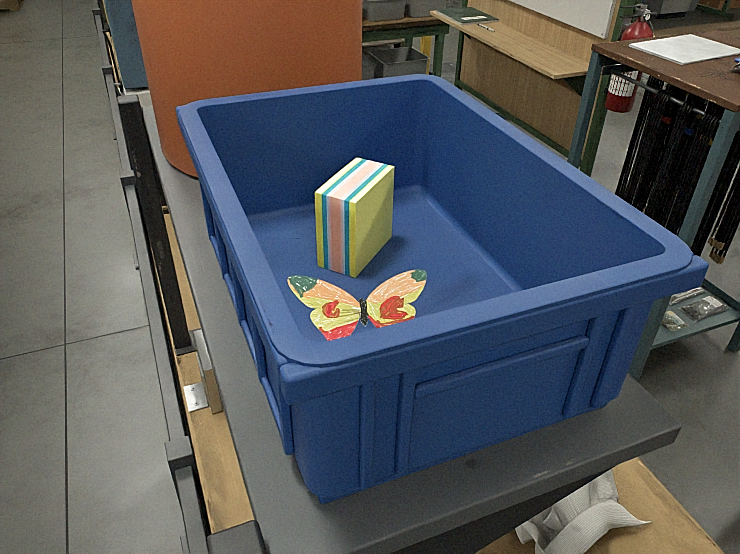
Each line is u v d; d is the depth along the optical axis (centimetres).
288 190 61.9
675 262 35.4
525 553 83.7
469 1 336.6
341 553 35.5
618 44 206.6
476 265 56.1
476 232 58.3
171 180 72.0
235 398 44.9
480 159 54.8
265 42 61.6
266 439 41.9
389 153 64.1
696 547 84.8
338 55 67.0
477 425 38.2
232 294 50.0
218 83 63.6
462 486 39.2
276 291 32.6
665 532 86.5
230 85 63.7
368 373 29.7
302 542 35.9
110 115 426.3
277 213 62.7
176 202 67.8
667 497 91.1
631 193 211.9
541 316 32.4
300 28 62.2
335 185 52.0
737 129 172.8
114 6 130.1
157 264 102.9
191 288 55.6
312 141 59.9
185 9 60.0
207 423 100.8
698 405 219.5
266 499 38.2
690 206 183.5
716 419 214.4
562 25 271.9
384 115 61.4
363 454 34.3
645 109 215.4
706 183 176.6
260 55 62.2
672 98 190.0
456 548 43.5
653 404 45.1
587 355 37.5
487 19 312.7
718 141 170.1
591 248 43.3
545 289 33.1
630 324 37.4
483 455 41.2
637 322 38.6
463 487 39.1
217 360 48.0
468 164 56.9
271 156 59.1
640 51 200.5
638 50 201.4
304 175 61.7
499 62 322.4
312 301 51.3
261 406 44.3
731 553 174.6
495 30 300.9
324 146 60.7
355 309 50.6
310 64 64.8
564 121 284.3
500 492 38.9
